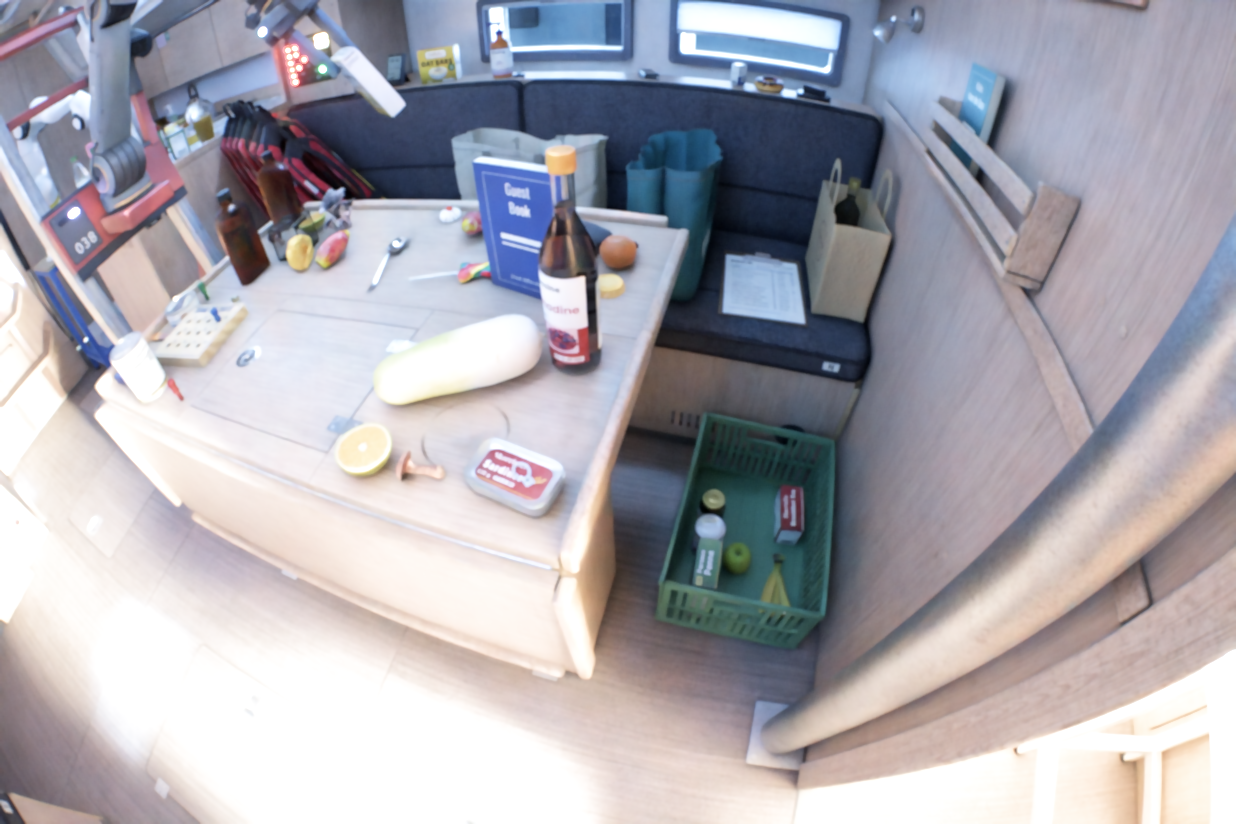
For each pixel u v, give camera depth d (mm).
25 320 1359
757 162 1374
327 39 1319
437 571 577
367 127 1518
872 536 939
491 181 686
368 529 548
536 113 1408
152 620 1014
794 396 1302
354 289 845
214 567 1168
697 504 1383
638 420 1518
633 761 944
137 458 771
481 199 720
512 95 1381
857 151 1270
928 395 787
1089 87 331
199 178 1240
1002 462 514
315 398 657
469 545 539
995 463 531
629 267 878
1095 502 230
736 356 1241
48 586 980
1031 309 472
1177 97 208
